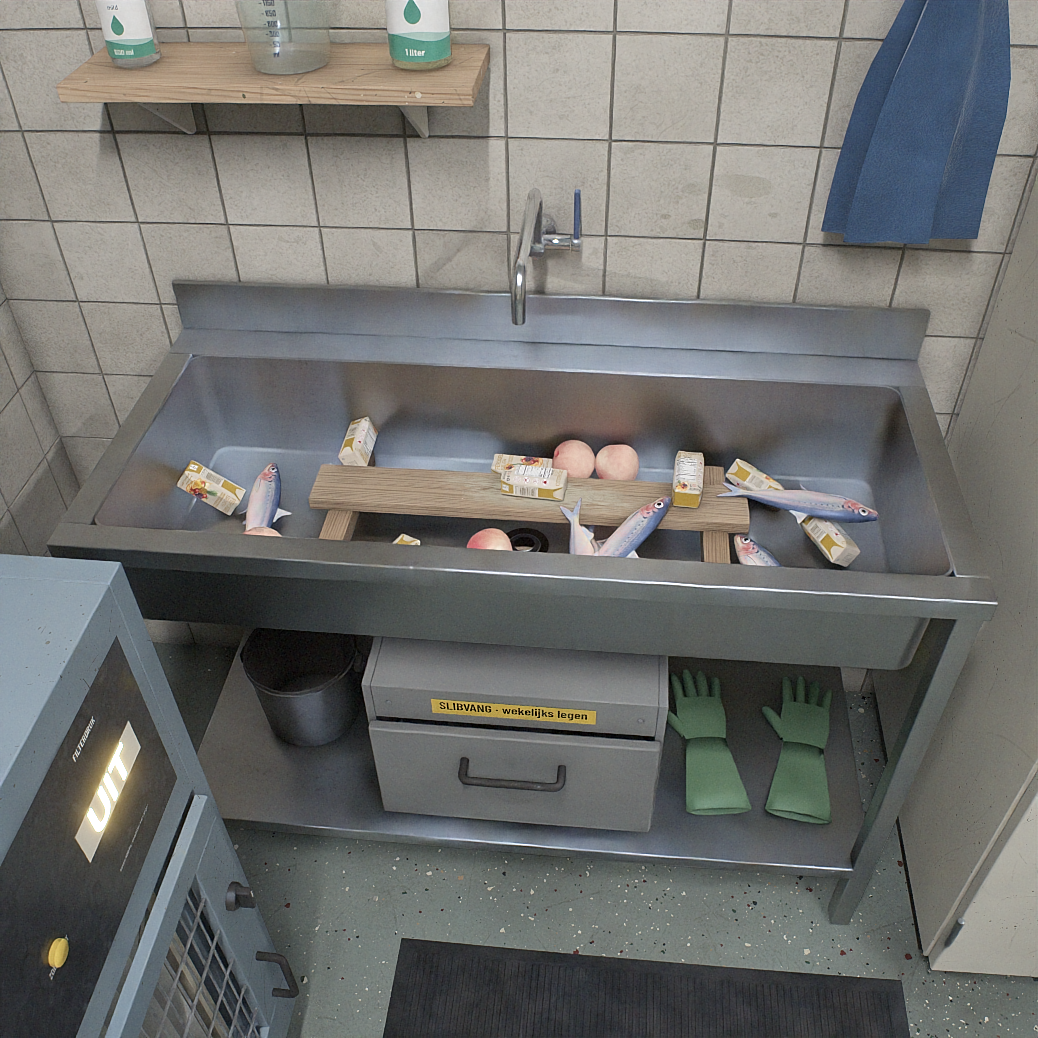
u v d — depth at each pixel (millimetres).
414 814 1822
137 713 1019
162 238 1669
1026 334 1454
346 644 1964
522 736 1625
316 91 1299
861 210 1409
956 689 1663
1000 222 1506
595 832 1790
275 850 1990
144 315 1775
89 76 1346
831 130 1442
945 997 1755
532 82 1441
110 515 1451
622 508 1611
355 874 1951
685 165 1500
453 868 1958
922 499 1450
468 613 1441
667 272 1621
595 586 1313
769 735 1936
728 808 1817
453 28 1403
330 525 1623
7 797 794
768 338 1665
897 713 1985
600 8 1365
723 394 1655
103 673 943
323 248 1656
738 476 1693
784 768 1857
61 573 957
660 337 1685
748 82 1410
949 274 1572
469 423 1744
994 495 1547
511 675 1610
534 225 1381
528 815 1766
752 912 1881
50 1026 871
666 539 1639
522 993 1770
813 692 1986
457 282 1671
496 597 1411
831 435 1685
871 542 1627
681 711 1961
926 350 1666
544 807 1744
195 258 1689
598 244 1600
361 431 1722
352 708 1938
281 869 1960
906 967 1797
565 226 1585
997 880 1491
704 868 1950
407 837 1796
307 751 1925
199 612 1502
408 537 1586
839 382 1621
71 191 1626
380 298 1689
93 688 925
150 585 1470
